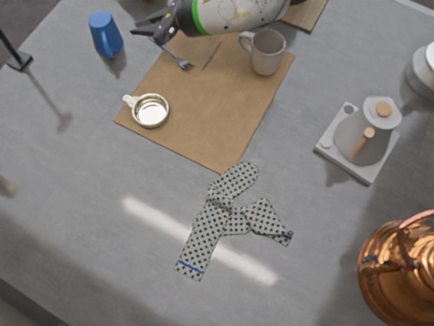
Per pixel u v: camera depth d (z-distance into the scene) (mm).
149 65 1095
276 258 886
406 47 1114
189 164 978
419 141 994
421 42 1122
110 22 1027
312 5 1164
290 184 954
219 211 922
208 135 1003
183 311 844
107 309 847
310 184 953
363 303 843
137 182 961
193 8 808
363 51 1107
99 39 1055
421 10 1176
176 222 922
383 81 1067
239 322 834
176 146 992
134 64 1098
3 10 2363
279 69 1079
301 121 1020
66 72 1093
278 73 1074
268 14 809
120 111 1034
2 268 882
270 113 1030
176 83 1065
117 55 1111
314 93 1053
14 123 1032
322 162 975
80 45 1129
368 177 935
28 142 1009
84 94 1062
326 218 920
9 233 915
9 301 1053
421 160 973
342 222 915
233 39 1121
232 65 1086
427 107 1034
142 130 1011
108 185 959
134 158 986
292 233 897
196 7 802
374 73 1077
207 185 956
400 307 767
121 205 939
